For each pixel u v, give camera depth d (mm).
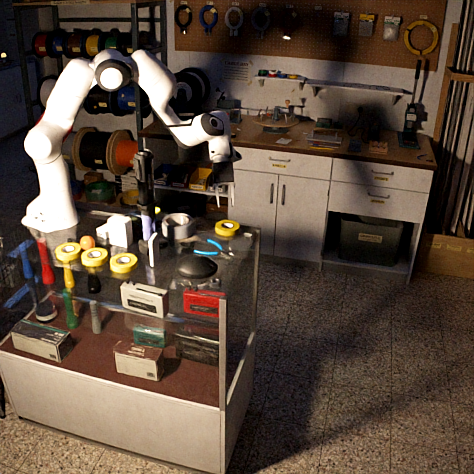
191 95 3219
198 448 1745
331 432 2069
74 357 1810
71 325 1948
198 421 1667
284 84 3322
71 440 1979
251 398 2245
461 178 3175
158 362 1690
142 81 1538
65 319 2011
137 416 1748
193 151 3712
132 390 1682
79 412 1842
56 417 1908
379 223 3366
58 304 2101
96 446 1961
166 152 3515
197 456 1771
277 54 3214
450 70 2803
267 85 3355
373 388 2306
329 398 2250
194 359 1811
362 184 2869
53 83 3382
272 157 2933
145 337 1867
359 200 2913
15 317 2701
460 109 3017
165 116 1693
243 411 2004
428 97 3105
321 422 2120
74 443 1966
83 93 1514
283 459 1941
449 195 3246
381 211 2908
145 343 1883
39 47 3229
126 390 1691
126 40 3072
